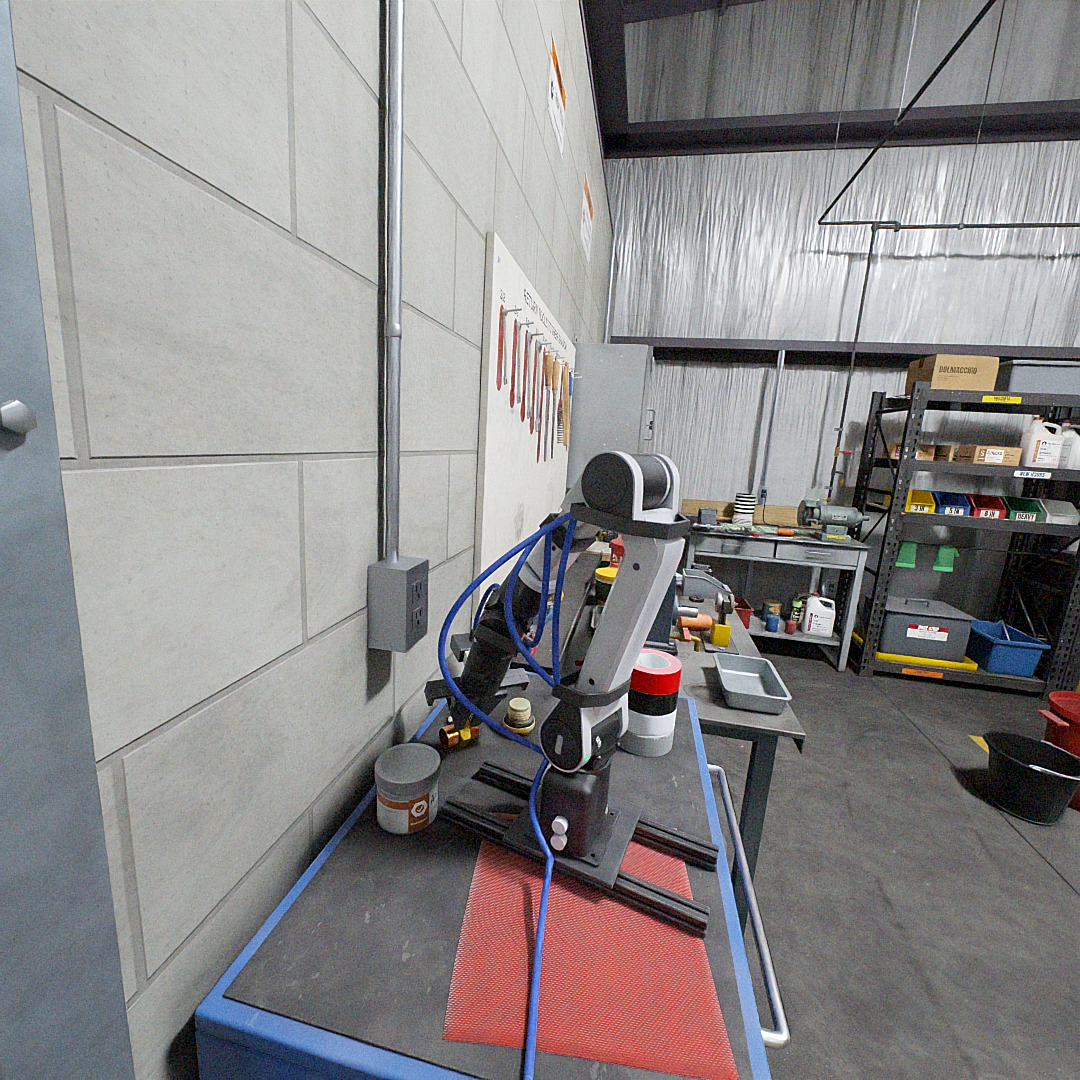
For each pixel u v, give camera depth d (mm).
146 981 387
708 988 442
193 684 405
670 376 4154
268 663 489
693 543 3500
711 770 837
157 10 324
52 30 271
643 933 488
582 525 511
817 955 1476
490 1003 419
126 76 310
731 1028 412
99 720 333
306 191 476
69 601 188
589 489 477
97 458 316
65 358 293
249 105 402
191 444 382
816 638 3514
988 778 2217
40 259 276
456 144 796
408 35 625
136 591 350
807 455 4042
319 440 533
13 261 162
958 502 3257
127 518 339
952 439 3818
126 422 332
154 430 352
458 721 726
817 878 1748
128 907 367
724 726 1041
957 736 2723
